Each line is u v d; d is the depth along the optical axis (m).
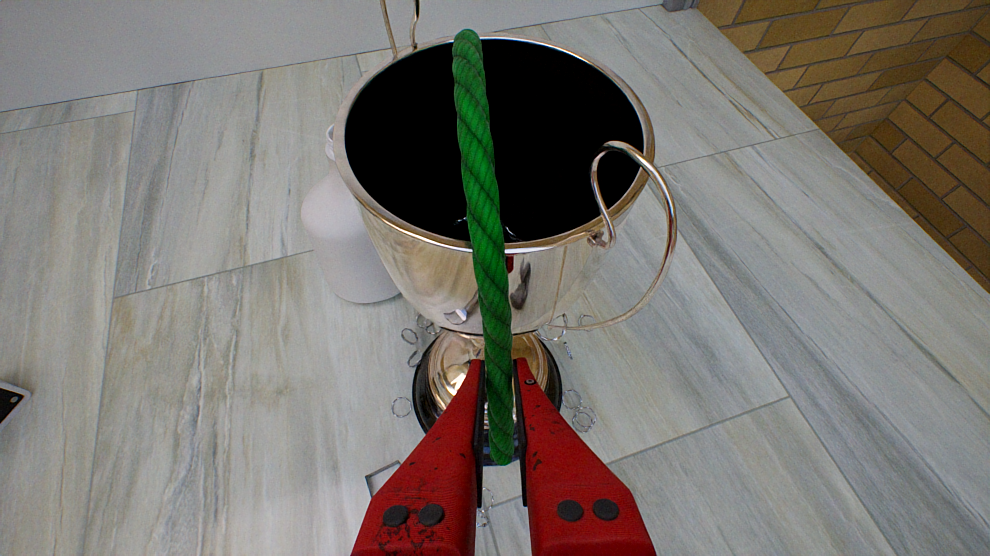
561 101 0.193
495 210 0.112
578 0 0.736
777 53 1.074
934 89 1.361
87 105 0.616
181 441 0.393
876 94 1.366
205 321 0.453
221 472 0.381
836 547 0.364
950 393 0.435
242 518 0.364
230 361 0.432
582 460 0.088
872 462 0.400
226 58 0.638
